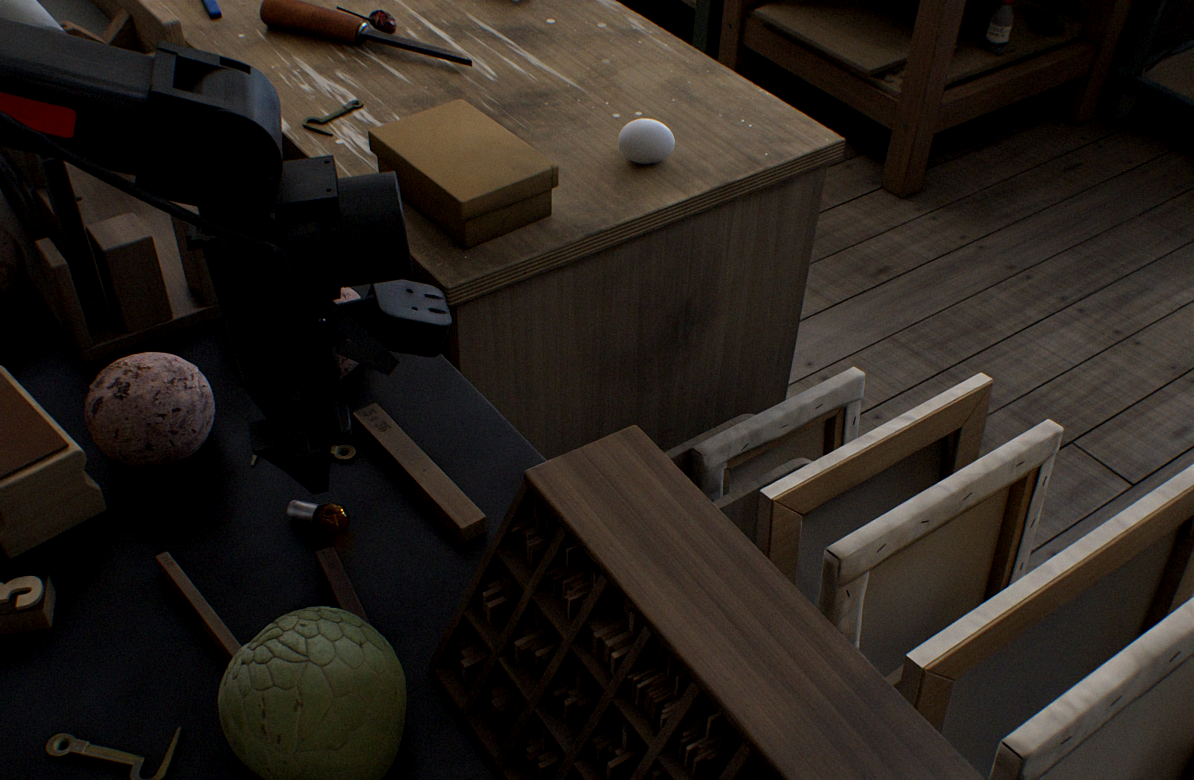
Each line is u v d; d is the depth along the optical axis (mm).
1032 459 1176
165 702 753
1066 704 829
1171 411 2395
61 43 616
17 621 779
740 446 1316
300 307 715
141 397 853
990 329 2565
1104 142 3172
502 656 725
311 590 822
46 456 815
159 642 786
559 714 697
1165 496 980
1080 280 2710
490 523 874
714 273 1310
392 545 855
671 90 1364
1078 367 2484
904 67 2920
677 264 1264
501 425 950
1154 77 3157
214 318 1031
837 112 3232
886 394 2398
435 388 978
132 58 632
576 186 1209
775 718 592
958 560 1235
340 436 751
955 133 3175
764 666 615
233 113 619
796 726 589
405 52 1405
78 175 1160
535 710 698
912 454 1245
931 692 871
